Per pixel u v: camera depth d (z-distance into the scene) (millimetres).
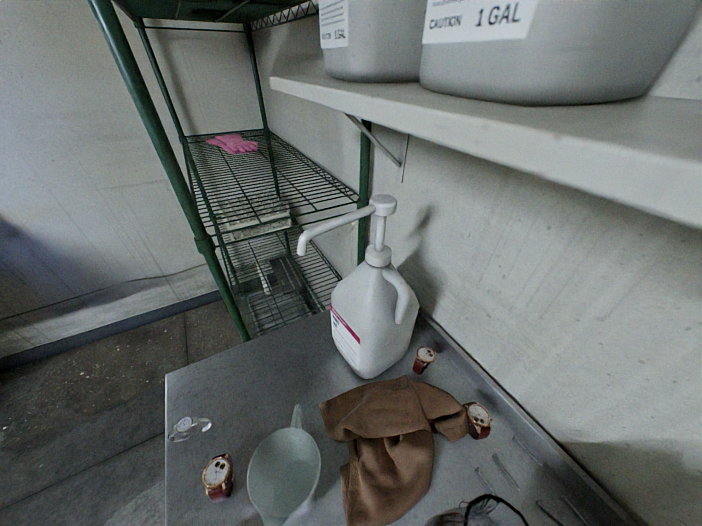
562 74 156
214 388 544
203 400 525
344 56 314
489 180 407
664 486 328
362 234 774
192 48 1150
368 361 508
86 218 1303
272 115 1329
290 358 600
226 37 1183
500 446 467
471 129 145
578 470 405
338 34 313
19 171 1104
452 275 544
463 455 456
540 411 456
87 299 1515
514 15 154
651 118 144
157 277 1641
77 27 972
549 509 403
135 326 1749
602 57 156
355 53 300
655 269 275
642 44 162
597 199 299
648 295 286
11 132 1035
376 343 472
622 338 319
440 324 632
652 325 290
